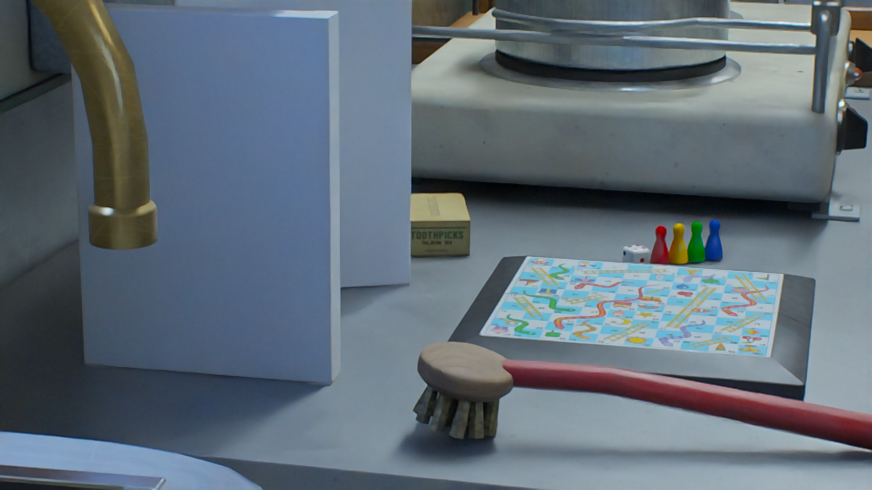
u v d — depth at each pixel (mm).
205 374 1059
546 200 1427
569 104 1391
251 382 1048
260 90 1008
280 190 1021
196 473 439
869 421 951
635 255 1248
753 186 1373
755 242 1323
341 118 1184
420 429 983
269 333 1044
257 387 1040
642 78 1424
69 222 1299
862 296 1206
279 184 1020
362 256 1211
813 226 1363
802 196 1368
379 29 1173
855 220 1375
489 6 2164
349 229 1204
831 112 1374
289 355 1046
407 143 1196
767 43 1354
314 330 1039
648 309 1122
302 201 1020
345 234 1205
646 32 1414
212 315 1048
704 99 1390
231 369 1055
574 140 1394
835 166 1537
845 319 1162
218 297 1045
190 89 1016
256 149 1017
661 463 942
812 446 965
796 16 1750
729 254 1294
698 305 1130
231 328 1048
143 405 1013
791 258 1286
